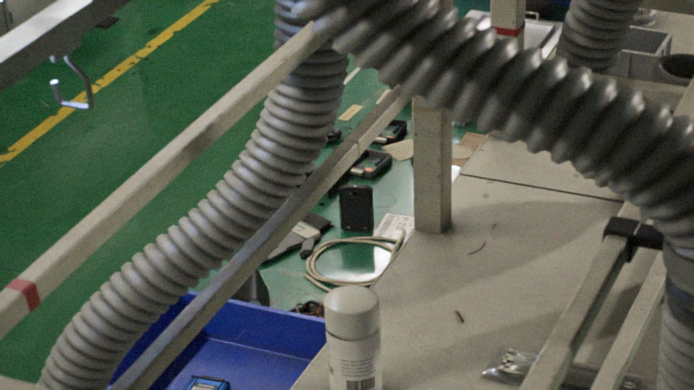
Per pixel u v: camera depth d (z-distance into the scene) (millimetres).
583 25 1788
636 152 959
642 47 2331
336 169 1514
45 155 4472
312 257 2676
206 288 1322
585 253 1863
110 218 1090
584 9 1768
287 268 2646
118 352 1701
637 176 967
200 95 4800
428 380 1644
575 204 1969
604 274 1003
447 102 995
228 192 1641
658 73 1762
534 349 1689
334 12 975
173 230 1664
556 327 952
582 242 1886
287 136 1607
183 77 4922
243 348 2426
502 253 1868
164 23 5324
